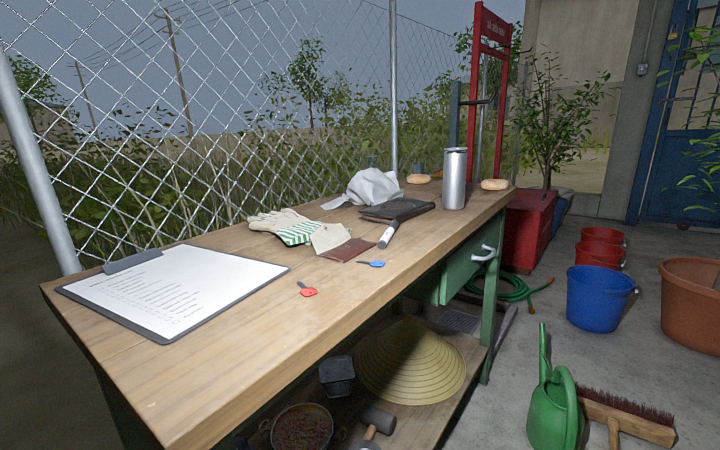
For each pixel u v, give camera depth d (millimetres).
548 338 1581
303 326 398
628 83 2859
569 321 1692
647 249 2497
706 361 1387
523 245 2132
